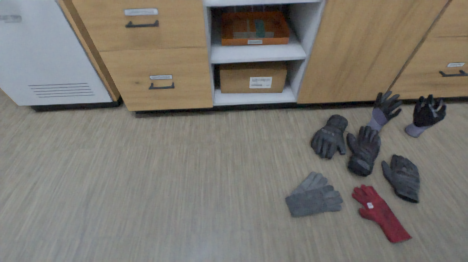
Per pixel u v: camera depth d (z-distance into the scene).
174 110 1.311
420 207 0.919
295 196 0.944
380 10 0.850
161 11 0.820
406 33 0.926
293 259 0.805
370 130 1.137
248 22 1.178
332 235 0.856
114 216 0.922
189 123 1.262
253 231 0.871
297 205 0.918
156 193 0.985
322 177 1.020
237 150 1.130
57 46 1.002
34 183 1.031
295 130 1.210
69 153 1.141
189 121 1.272
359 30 0.908
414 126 1.133
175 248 0.837
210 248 0.835
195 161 1.092
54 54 1.031
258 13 1.223
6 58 1.037
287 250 0.825
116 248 0.842
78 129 1.250
